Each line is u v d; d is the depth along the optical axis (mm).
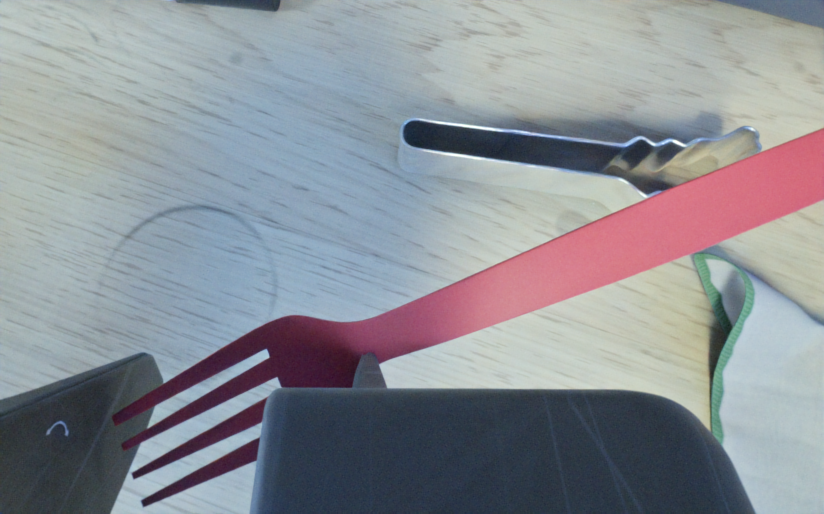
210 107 241
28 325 211
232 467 125
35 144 235
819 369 195
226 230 223
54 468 101
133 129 238
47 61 248
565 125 239
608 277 135
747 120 241
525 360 208
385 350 140
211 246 221
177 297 215
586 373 206
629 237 135
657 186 230
